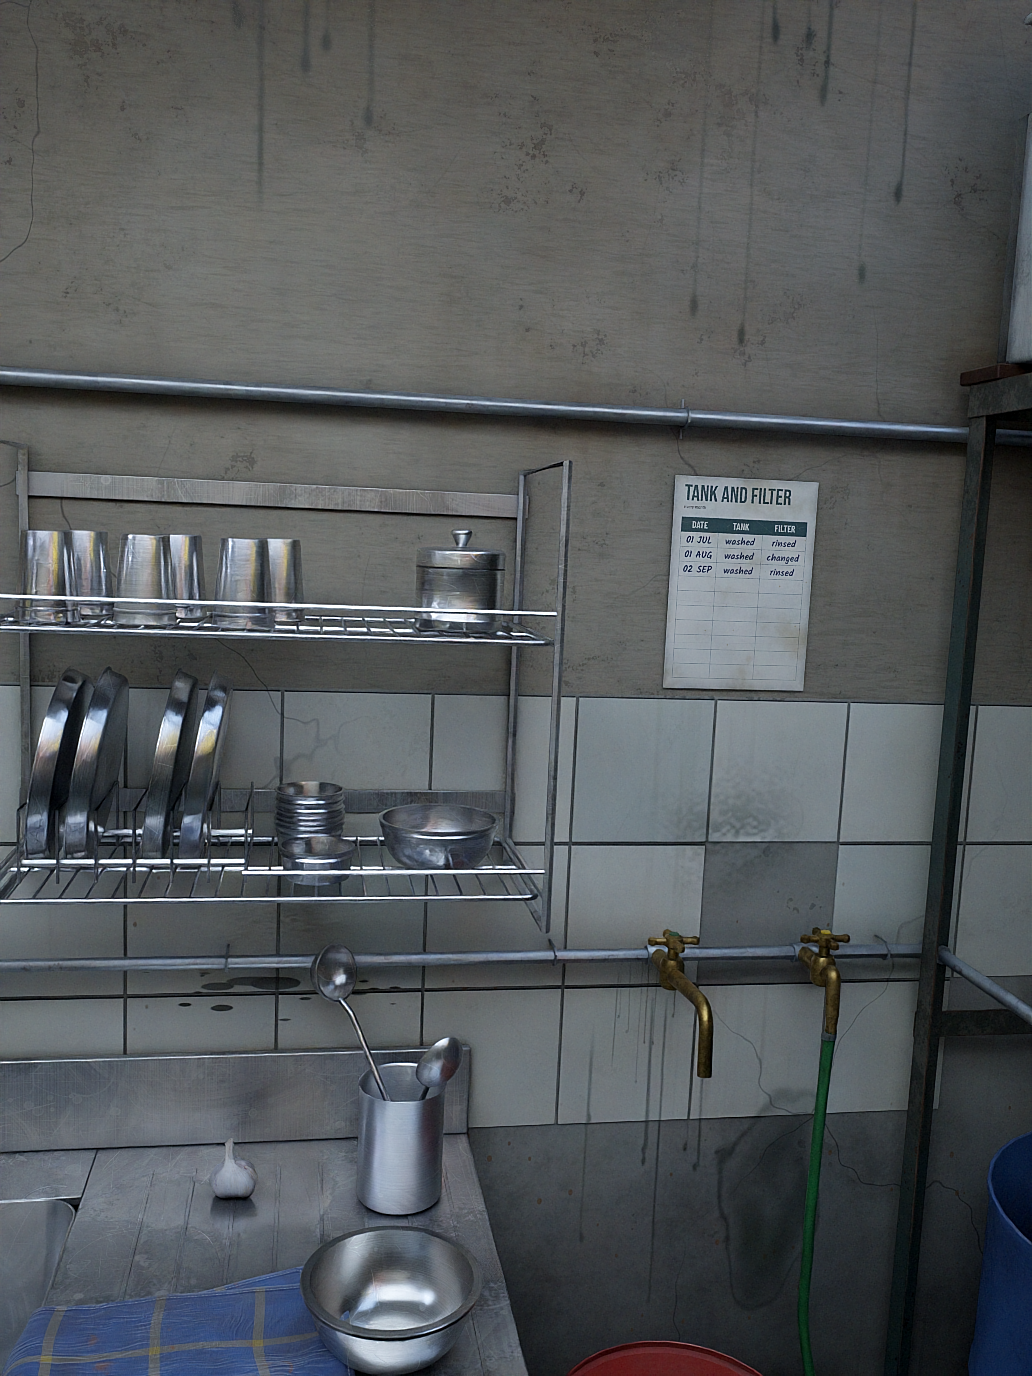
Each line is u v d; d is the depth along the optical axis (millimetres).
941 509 1755
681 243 1641
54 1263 1540
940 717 1797
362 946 1698
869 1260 1905
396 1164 1515
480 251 1599
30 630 1289
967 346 1728
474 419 1627
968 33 1668
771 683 1744
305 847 1488
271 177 1544
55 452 1546
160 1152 1658
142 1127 1665
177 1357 1249
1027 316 1576
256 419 1581
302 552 1614
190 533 1586
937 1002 1802
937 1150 1899
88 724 1356
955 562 1770
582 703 1703
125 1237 1460
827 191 1665
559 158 1600
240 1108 1684
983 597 1785
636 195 1623
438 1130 1542
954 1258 1931
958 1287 1940
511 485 1648
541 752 1703
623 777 1728
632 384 1656
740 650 1730
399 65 1551
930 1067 1815
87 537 1442
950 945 1851
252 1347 1269
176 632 1315
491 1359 1273
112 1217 1500
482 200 1591
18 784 1591
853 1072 1853
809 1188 1716
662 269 1642
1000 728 1816
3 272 1507
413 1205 1527
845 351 1700
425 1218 1528
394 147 1564
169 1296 1343
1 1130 1633
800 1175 1865
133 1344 1266
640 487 1677
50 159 1499
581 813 1725
